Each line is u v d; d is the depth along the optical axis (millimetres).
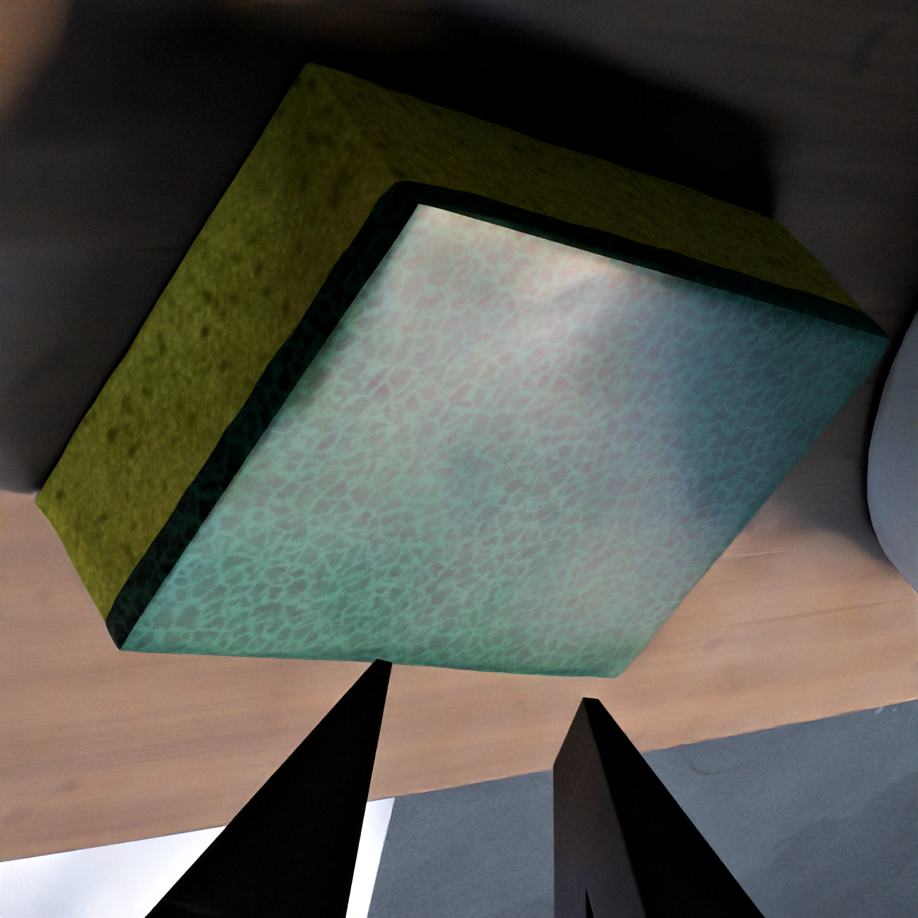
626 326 209
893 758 2838
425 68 203
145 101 188
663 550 243
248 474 195
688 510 240
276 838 165
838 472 303
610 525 233
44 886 329
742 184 242
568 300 201
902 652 361
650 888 171
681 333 214
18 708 244
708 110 230
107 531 208
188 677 257
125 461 207
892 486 297
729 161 238
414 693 287
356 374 193
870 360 237
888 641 355
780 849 2863
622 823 178
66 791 261
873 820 2972
